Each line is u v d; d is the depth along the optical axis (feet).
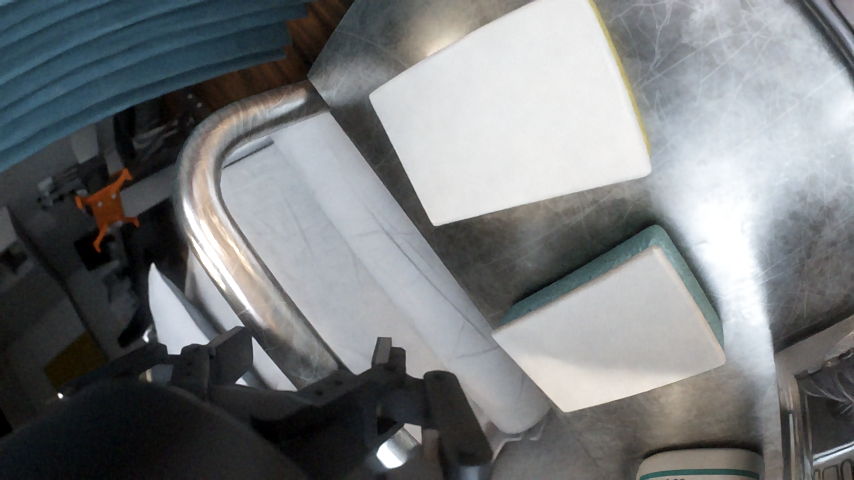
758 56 0.261
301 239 1.515
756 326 0.414
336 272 1.570
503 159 0.420
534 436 1.619
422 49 0.478
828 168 0.263
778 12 0.218
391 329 1.644
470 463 0.253
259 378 1.807
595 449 0.752
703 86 0.320
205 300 1.668
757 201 0.344
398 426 0.424
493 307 0.678
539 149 0.391
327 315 1.487
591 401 0.553
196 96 5.948
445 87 0.406
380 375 0.411
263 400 0.271
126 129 5.204
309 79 0.612
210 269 0.442
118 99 1.984
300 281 1.463
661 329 0.420
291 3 2.566
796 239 0.328
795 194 0.307
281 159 1.546
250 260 0.465
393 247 1.414
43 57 0.990
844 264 0.291
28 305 5.978
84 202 3.500
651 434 0.635
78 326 8.008
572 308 0.480
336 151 1.349
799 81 0.243
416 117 0.449
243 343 0.524
